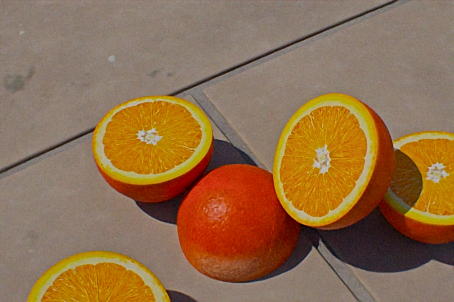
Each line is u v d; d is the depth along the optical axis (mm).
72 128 489
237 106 494
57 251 413
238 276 386
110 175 398
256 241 377
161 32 562
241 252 377
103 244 415
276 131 475
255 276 390
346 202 348
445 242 372
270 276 393
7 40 571
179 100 439
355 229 413
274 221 382
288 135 397
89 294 341
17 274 402
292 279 391
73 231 424
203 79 519
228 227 376
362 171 345
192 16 575
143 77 523
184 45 548
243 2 585
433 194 372
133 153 410
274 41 545
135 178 395
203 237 381
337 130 367
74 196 444
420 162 393
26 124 495
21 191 449
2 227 428
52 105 508
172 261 404
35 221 431
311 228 420
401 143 407
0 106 511
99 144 416
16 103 512
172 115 431
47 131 488
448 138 405
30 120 498
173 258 406
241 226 376
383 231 410
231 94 503
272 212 382
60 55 550
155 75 524
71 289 341
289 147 393
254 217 377
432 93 493
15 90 523
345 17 563
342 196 351
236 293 386
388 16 561
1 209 439
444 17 557
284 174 390
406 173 388
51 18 588
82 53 550
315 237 415
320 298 380
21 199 444
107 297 341
